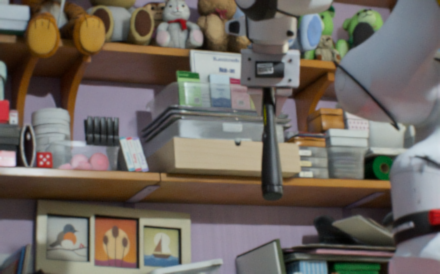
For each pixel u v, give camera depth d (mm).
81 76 2885
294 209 3175
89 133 2732
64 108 2946
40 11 2856
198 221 3046
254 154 2858
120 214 2933
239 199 3039
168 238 2981
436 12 1606
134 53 2869
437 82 1653
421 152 1627
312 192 3029
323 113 3049
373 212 3278
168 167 2802
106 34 2810
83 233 2890
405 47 1621
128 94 3068
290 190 2988
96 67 2942
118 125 2765
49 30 2699
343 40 3151
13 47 2762
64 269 2832
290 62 2059
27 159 2720
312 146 2999
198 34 2911
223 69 2932
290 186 2947
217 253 3042
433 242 1561
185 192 2920
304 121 3217
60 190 2805
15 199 2857
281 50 2049
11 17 2709
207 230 3049
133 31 2842
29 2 2820
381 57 1625
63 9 2890
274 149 2044
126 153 2773
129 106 3059
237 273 3037
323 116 3046
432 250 1549
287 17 2025
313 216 3194
